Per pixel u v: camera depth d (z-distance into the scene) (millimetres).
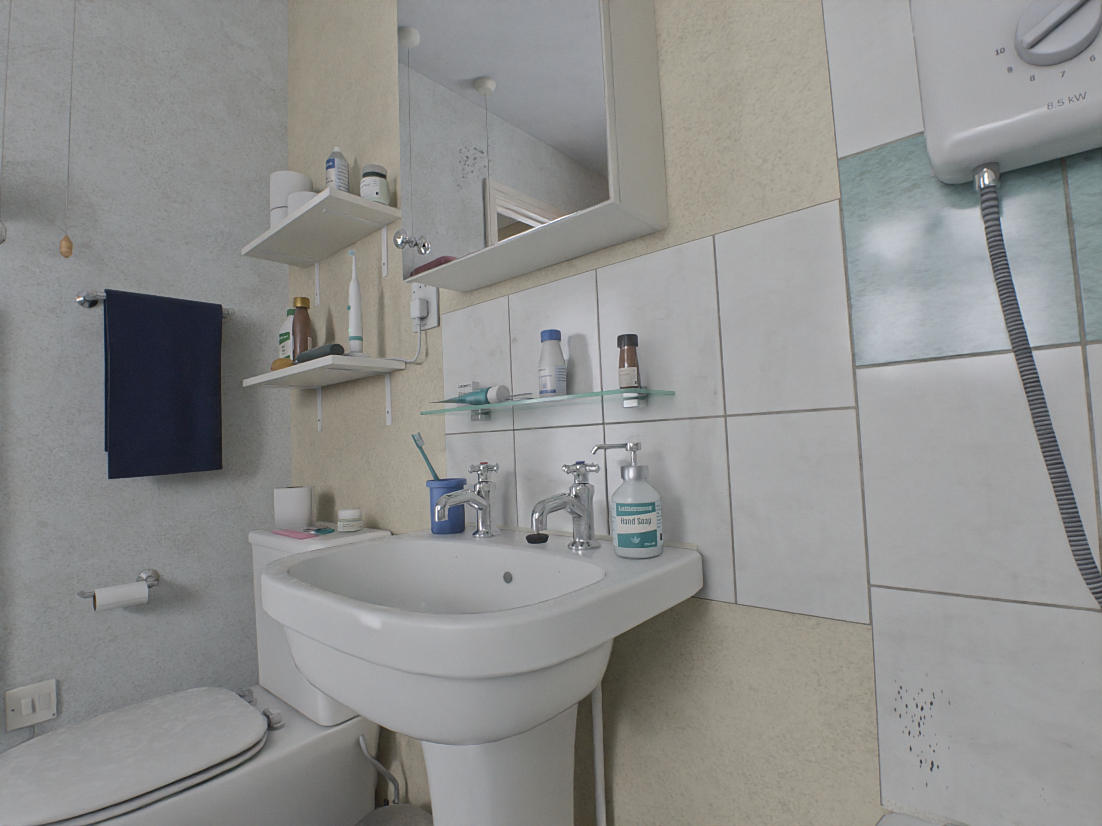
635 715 830
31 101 1215
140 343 1285
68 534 1221
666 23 806
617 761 850
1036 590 521
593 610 542
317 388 1501
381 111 1319
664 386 796
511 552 829
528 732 698
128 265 1343
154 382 1296
